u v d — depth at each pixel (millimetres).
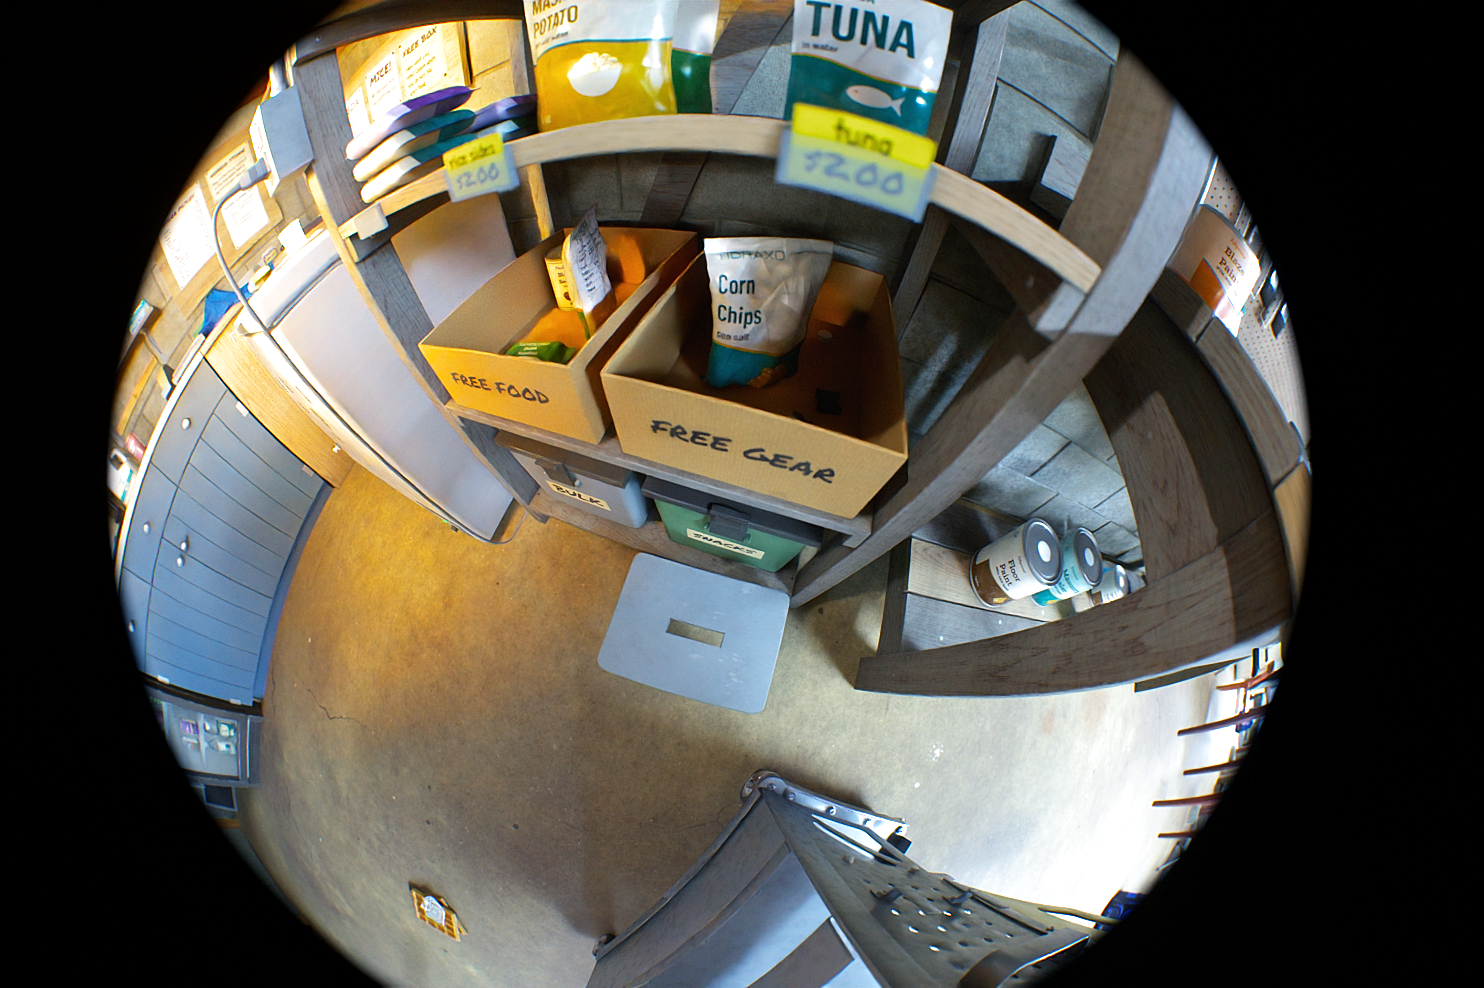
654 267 561
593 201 533
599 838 478
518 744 584
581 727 629
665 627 556
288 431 588
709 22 122
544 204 477
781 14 150
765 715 664
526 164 125
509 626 735
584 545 858
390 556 787
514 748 577
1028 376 145
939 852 402
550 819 489
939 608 617
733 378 439
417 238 335
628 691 683
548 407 372
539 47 103
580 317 443
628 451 401
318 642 580
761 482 367
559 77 131
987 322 487
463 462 649
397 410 438
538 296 541
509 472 675
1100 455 542
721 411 290
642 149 115
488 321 449
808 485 343
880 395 367
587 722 637
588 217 369
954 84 166
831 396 444
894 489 340
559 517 767
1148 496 140
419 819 386
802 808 441
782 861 246
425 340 344
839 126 83
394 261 258
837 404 437
